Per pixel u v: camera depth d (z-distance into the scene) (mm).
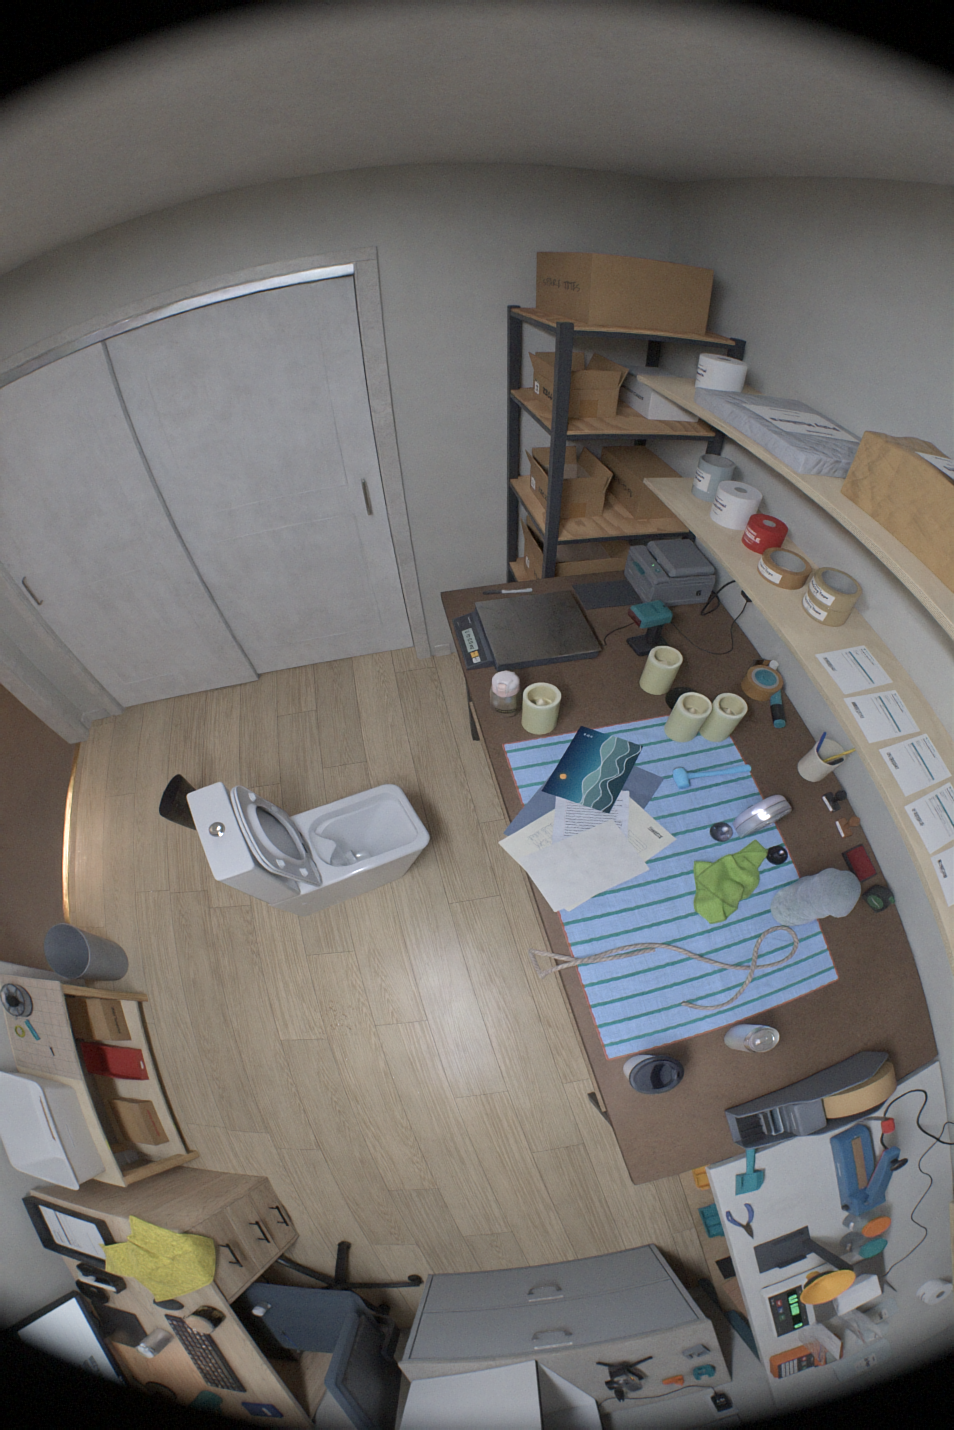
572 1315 419
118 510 1444
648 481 1290
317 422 1437
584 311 875
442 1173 1171
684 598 1503
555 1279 680
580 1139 1277
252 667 2425
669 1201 1027
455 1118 1345
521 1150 1250
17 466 1090
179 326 935
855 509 637
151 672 2235
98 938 1539
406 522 1834
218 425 1330
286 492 1662
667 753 1237
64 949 1477
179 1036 1464
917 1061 701
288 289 940
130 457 1277
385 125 266
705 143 287
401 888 1917
